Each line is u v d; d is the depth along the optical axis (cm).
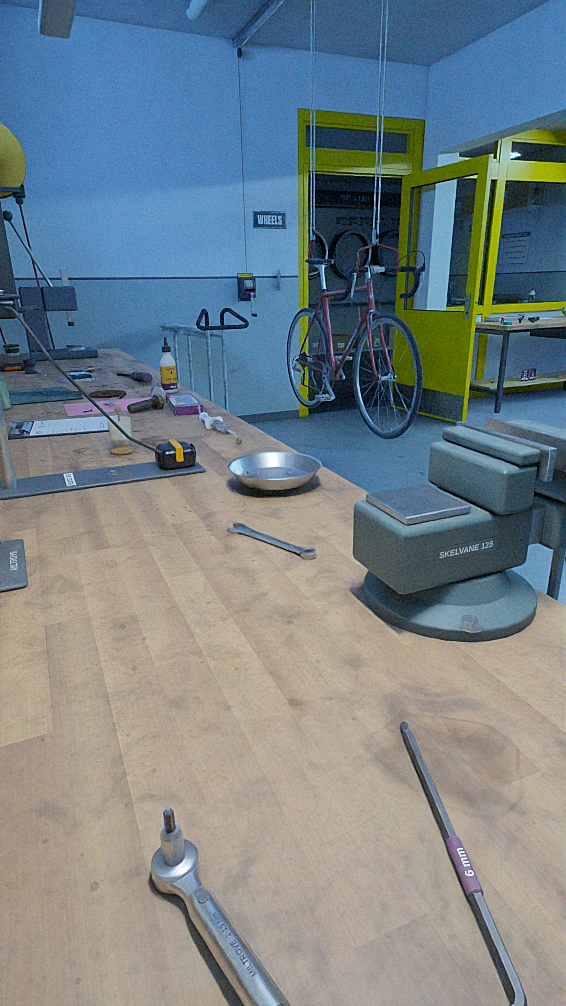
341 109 486.0
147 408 152.0
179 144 447.3
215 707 45.3
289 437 489.1
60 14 151.8
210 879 32.4
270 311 515.7
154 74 427.5
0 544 73.3
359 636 54.0
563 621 55.9
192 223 468.1
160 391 162.8
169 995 27.4
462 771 39.1
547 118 415.3
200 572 66.5
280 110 467.9
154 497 90.2
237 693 46.8
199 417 137.0
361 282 967.9
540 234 741.1
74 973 28.4
